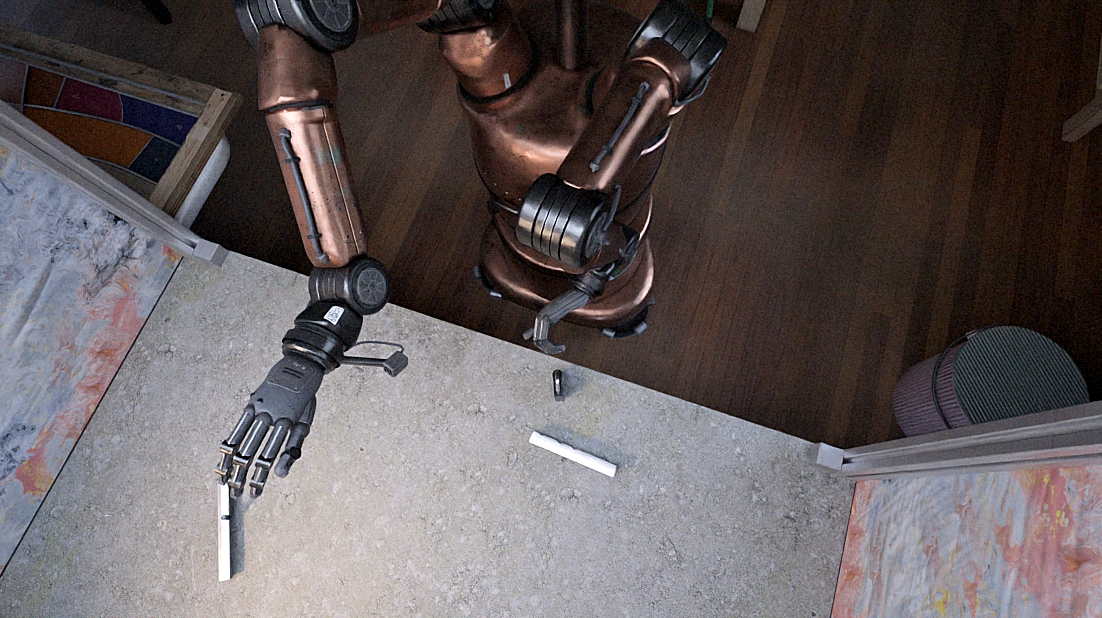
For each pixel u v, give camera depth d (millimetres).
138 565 988
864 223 1944
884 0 2215
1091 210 1936
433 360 1080
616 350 1838
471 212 1995
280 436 583
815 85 2110
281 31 600
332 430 1047
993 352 1469
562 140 976
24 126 776
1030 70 2105
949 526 711
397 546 986
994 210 1946
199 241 1126
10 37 1312
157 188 1164
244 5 608
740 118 2078
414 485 1015
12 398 914
